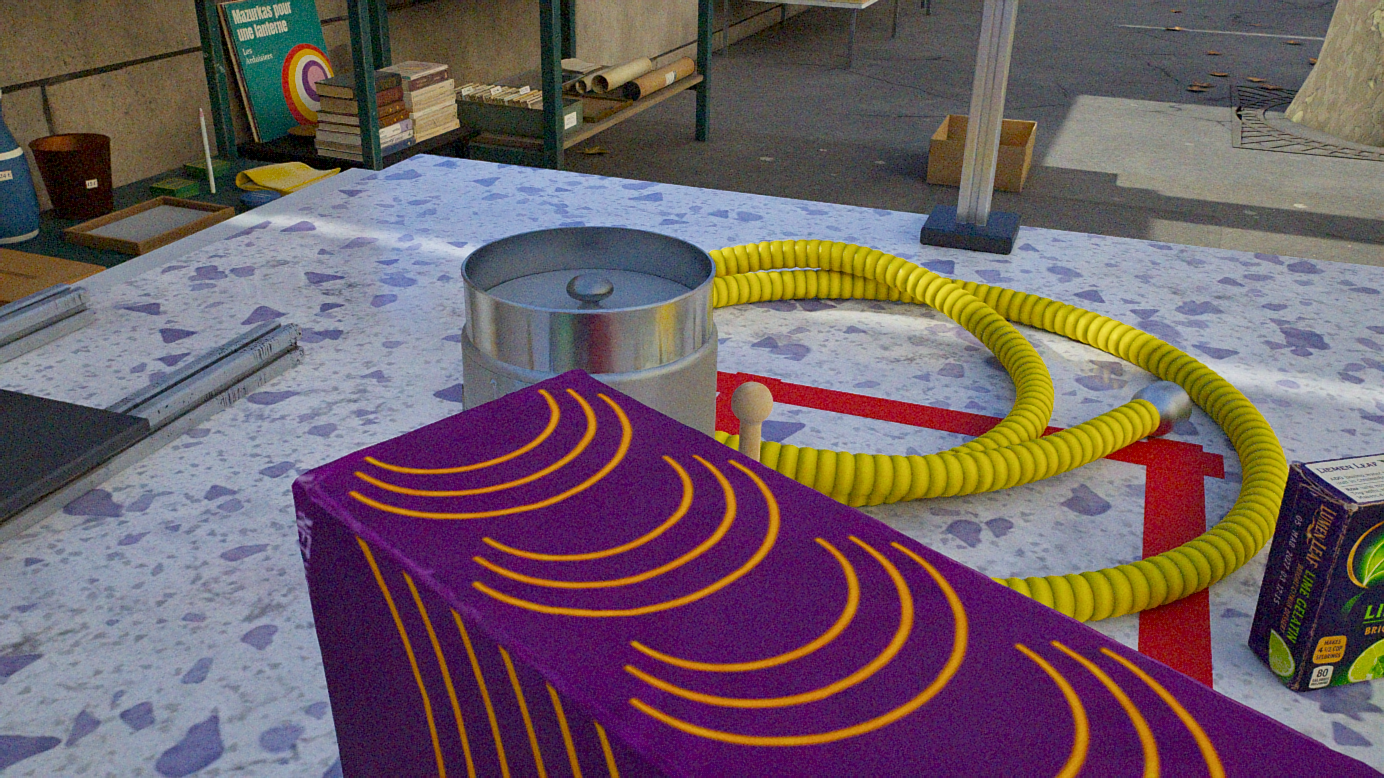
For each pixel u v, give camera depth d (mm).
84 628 423
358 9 2472
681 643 161
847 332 678
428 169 962
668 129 4399
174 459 531
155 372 611
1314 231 3443
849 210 887
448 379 611
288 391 594
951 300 669
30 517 477
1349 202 3710
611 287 380
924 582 174
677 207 885
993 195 3715
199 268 747
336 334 659
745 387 351
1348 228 3474
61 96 2459
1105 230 3419
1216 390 581
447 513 191
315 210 858
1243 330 692
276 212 861
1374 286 762
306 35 3039
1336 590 388
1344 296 745
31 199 2171
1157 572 438
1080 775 138
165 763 365
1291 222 3517
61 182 2262
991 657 158
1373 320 710
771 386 611
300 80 3020
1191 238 3367
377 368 621
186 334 655
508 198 896
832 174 3896
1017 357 613
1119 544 485
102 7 2516
